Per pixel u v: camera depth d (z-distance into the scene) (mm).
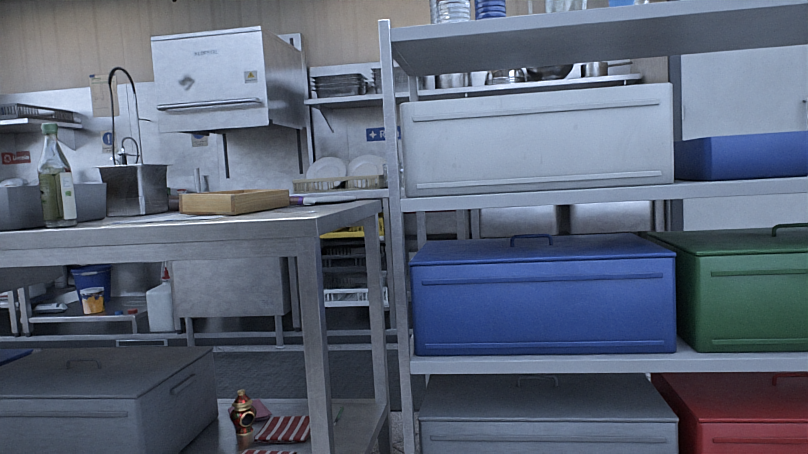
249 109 3142
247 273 3236
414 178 1318
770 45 1558
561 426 1326
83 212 1480
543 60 1585
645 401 1389
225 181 3918
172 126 3213
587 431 1318
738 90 2796
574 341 1303
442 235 3813
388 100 1274
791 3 1143
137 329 3487
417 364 1323
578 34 1294
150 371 1586
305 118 3777
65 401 1440
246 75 3125
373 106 3848
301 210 1443
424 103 1298
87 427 1438
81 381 1535
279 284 3215
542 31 1245
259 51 3103
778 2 1146
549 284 1298
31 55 4163
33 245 1241
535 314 1309
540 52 1472
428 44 1307
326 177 3438
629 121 1241
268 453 1528
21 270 1823
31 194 1309
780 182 1178
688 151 1373
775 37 1455
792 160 1242
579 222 3050
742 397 1379
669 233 1582
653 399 1398
